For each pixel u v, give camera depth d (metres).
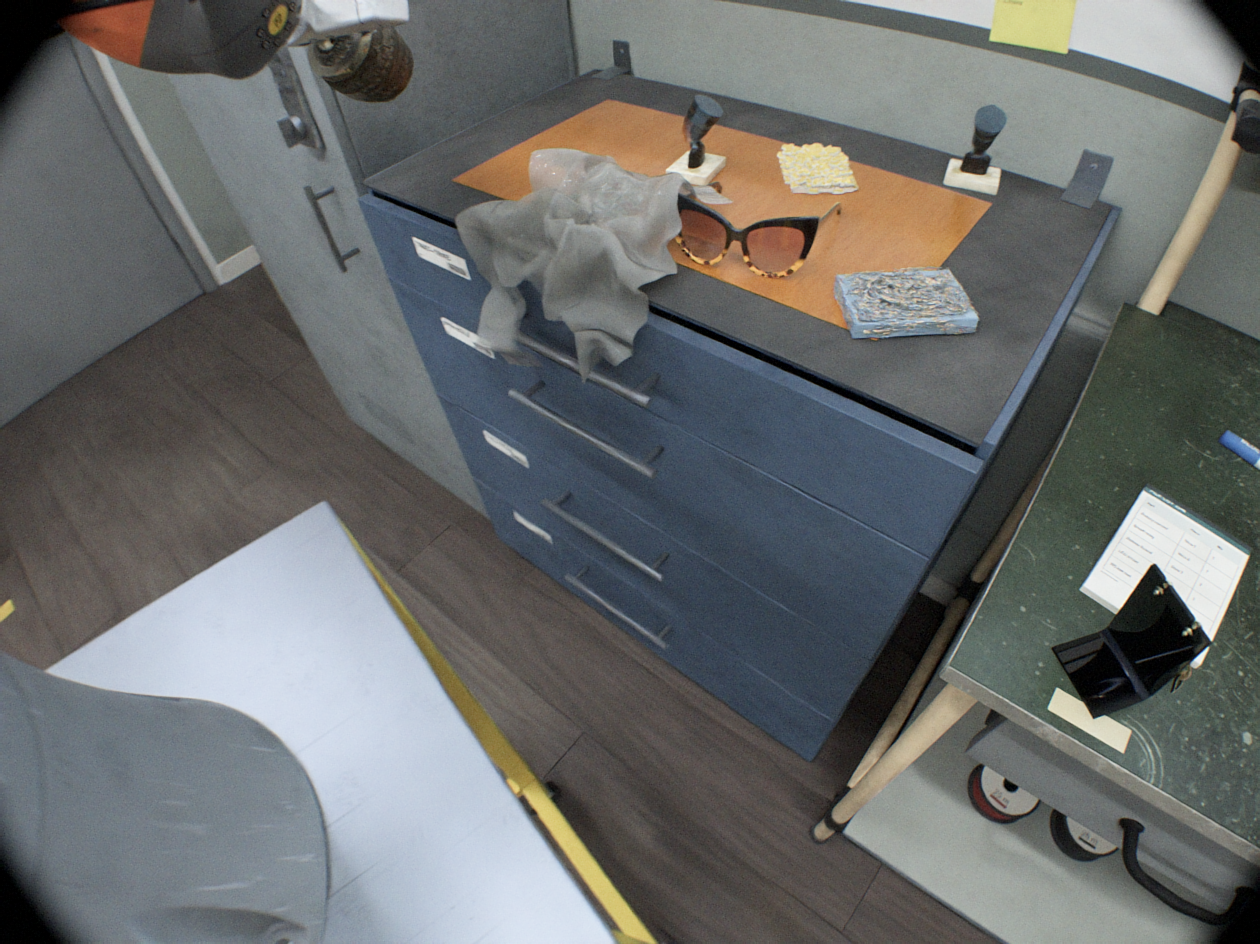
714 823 1.172
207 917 0.248
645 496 0.879
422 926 0.298
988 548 1.163
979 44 0.697
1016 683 0.455
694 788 1.214
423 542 1.617
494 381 0.949
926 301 0.559
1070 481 0.566
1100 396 0.630
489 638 1.440
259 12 0.365
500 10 0.920
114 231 2.071
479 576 1.544
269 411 1.970
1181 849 0.451
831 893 1.081
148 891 0.220
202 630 0.410
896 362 0.543
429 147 0.896
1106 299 0.796
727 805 1.190
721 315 0.598
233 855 0.266
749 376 0.585
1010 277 0.613
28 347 2.004
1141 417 0.609
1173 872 0.477
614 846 1.157
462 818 0.330
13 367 1.988
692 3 0.889
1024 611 0.491
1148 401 0.622
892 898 1.066
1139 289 0.759
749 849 1.139
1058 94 0.678
